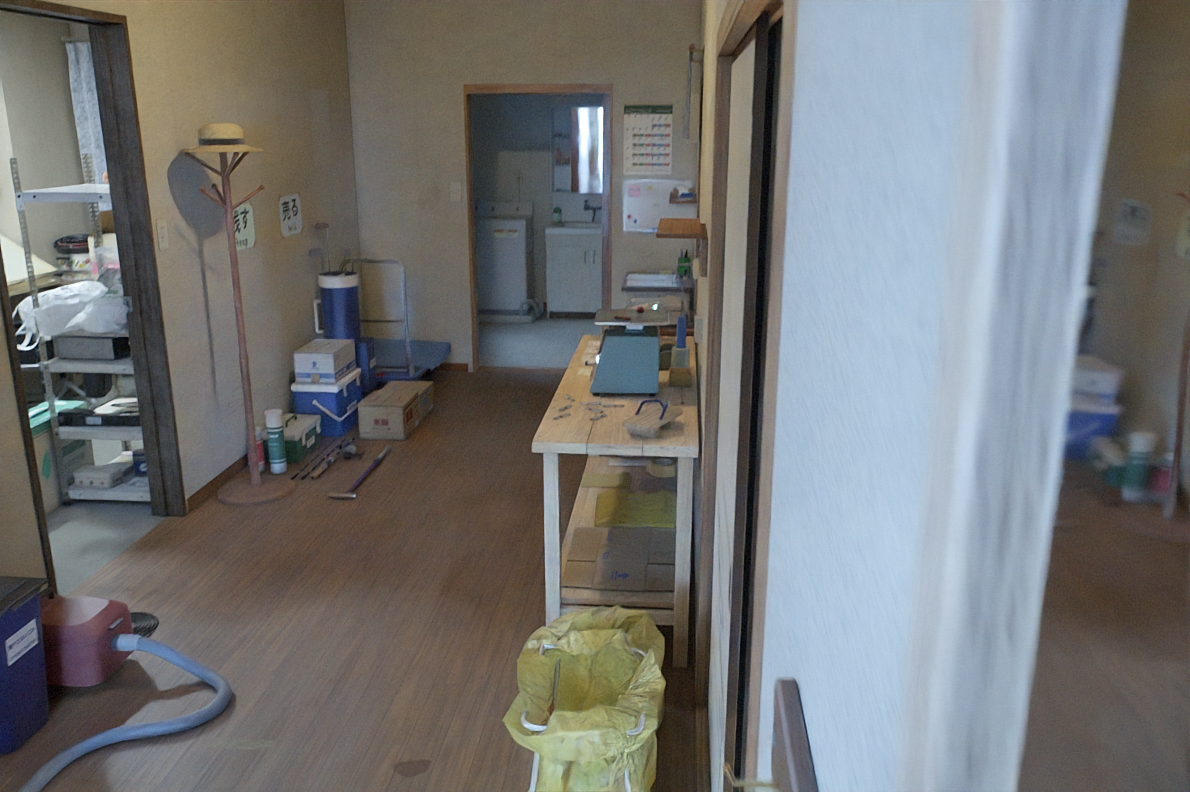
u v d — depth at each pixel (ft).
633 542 11.756
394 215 21.675
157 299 13.463
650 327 11.588
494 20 20.348
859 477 1.258
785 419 2.154
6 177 19.264
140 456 15.144
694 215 19.274
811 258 1.785
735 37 6.167
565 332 26.599
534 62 20.498
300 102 18.361
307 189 18.810
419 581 12.340
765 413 2.660
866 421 1.220
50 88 20.200
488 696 9.887
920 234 0.966
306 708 9.692
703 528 9.201
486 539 13.564
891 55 1.126
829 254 1.566
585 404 11.035
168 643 10.896
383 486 15.521
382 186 21.525
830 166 1.580
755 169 5.348
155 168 13.401
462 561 12.894
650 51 20.213
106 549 13.273
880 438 1.133
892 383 1.076
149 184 13.261
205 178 14.803
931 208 0.926
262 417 17.044
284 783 8.601
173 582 12.327
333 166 20.165
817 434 1.650
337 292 18.708
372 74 20.890
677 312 14.533
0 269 10.351
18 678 8.978
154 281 13.393
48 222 20.246
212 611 11.600
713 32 9.494
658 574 10.936
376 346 21.862
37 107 19.811
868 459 1.201
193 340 14.565
